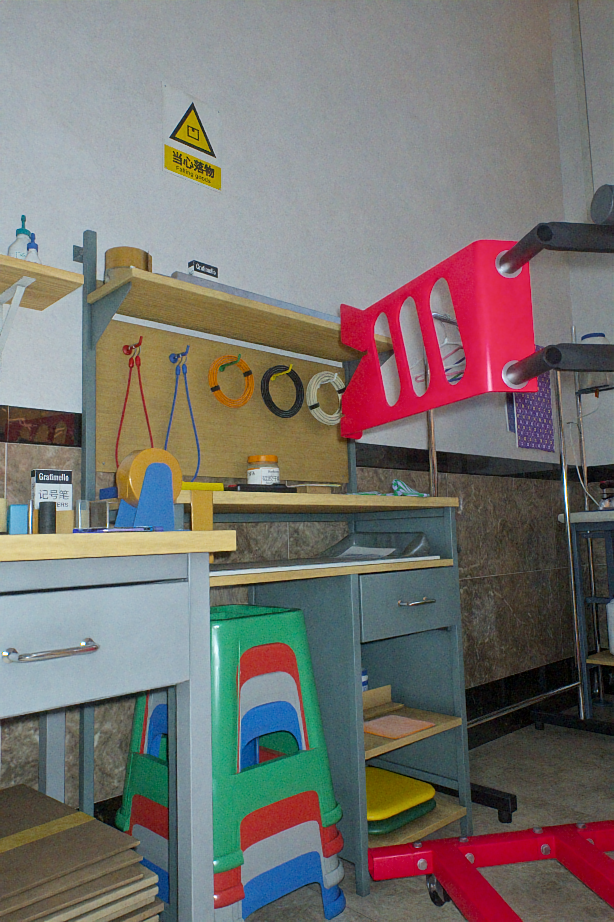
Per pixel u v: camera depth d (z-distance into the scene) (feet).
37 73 5.335
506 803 6.045
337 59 7.896
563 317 11.222
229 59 6.740
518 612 9.199
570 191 11.618
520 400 8.135
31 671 2.806
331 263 7.455
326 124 7.642
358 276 7.745
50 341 5.178
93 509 3.723
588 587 10.679
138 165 5.884
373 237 8.007
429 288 3.669
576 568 9.120
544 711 8.869
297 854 4.558
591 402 11.146
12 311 4.676
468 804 5.845
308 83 7.507
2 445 4.791
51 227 5.280
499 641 8.812
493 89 10.399
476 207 9.687
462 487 8.605
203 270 5.843
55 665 2.875
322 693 5.344
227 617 5.034
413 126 8.818
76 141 5.503
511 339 3.274
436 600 5.817
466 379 3.359
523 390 3.253
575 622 8.586
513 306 3.297
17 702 2.755
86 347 5.163
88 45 5.671
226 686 4.409
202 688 3.393
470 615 8.432
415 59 9.014
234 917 4.153
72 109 5.509
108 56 5.792
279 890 4.429
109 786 5.061
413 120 8.832
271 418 6.409
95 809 4.955
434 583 5.823
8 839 3.487
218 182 6.466
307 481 6.773
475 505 8.762
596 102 11.372
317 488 5.202
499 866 5.281
